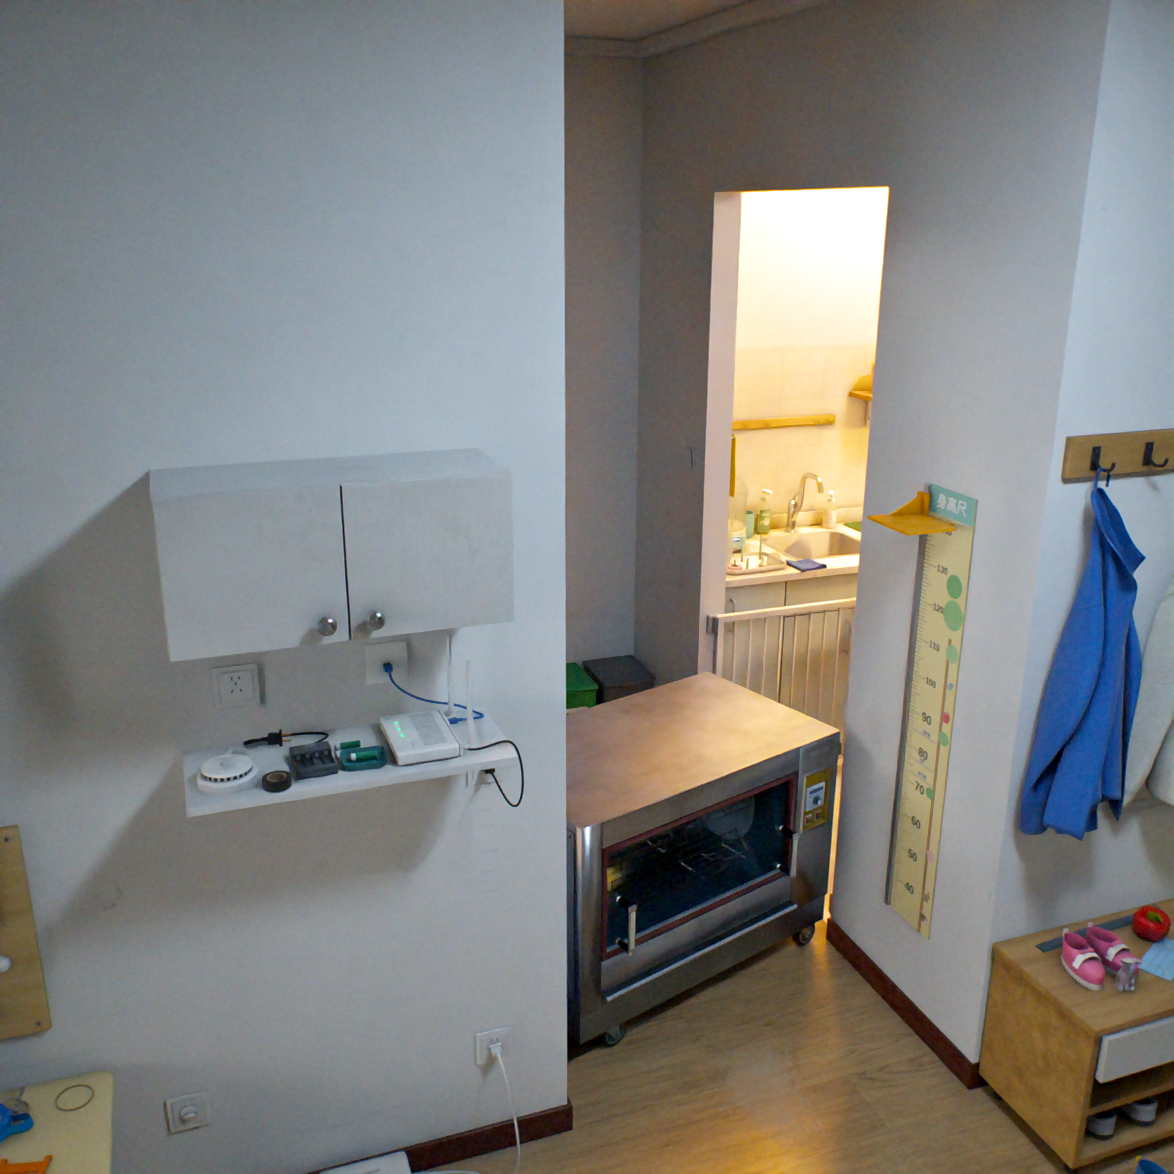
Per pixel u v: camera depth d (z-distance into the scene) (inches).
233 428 81.27
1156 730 103.88
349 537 76.81
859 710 128.28
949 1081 116.91
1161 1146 108.81
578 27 149.96
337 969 96.98
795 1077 117.41
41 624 80.68
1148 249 93.41
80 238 74.53
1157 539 103.11
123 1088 93.37
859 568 125.30
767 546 183.41
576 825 109.48
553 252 85.46
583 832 109.05
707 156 148.65
